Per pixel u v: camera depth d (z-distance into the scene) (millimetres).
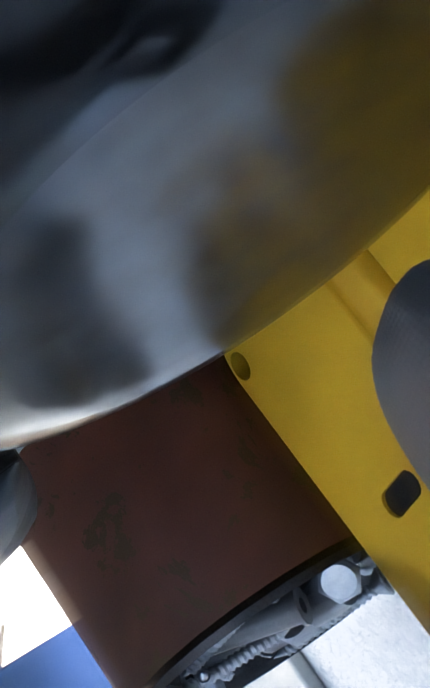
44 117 168
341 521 401
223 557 396
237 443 407
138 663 408
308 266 240
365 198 231
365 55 193
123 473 409
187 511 401
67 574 421
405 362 174
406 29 194
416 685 985
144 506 405
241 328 246
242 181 204
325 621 424
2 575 1860
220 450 406
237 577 394
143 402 412
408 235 338
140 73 169
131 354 230
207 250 215
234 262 224
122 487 408
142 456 408
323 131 205
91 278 202
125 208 191
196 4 167
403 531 374
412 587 379
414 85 208
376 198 233
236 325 244
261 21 173
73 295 203
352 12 183
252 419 412
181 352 240
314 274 245
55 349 213
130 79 169
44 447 420
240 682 464
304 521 399
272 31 176
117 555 408
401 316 175
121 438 410
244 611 390
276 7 173
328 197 223
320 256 240
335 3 179
